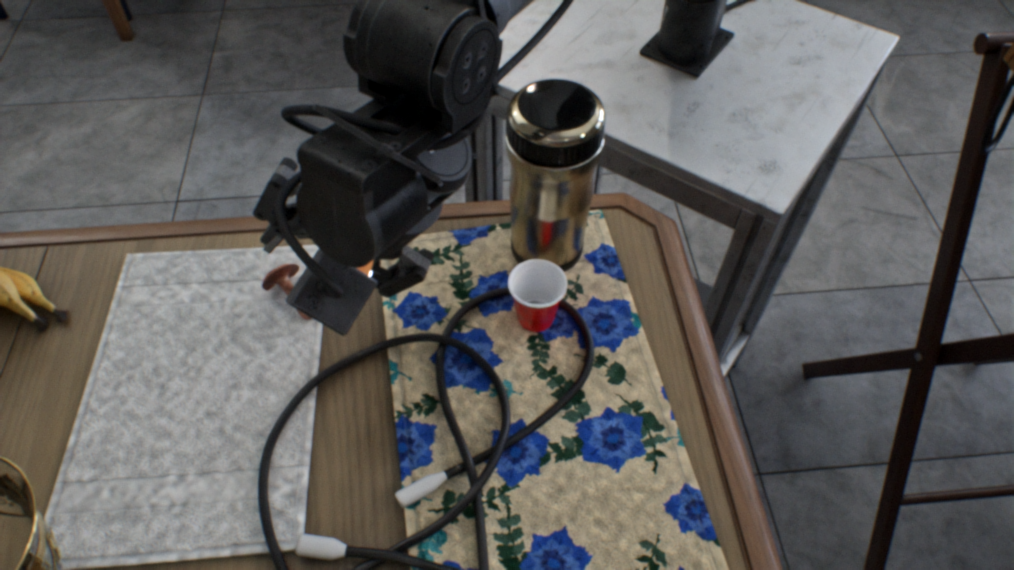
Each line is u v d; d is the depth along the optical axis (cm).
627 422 61.0
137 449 59.5
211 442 59.9
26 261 71.6
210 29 222.0
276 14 226.7
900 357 116.0
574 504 56.8
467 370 63.9
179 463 58.8
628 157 82.1
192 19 225.1
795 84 86.4
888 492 118.1
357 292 48.4
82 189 182.3
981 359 97.7
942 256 100.8
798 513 133.9
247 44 217.6
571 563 54.2
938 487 136.8
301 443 59.8
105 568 54.3
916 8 228.9
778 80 86.9
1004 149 191.2
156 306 67.9
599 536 55.4
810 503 135.0
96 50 215.8
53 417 61.7
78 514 56.3
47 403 62.4
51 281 70.2
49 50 215.8
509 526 55.8
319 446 60.1
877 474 138.3
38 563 36.8
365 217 40.7
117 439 60.0
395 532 55.9
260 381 63.2
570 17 94.4
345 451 59.9
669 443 59.9
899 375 151.0
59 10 227.9
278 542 55.1
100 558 54.4
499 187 105.5
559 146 56.3
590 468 58.6
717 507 57.1
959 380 150.3
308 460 59.0
